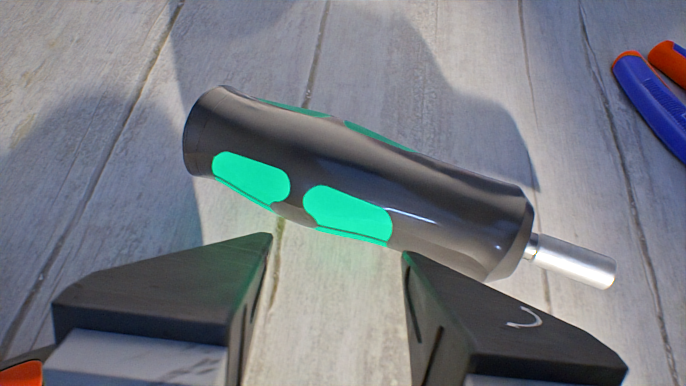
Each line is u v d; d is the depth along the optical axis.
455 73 0.227
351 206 0.151
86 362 0.058
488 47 0.238
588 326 0.161
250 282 0.083
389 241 0.155
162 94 0.210
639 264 0.175
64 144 0.192
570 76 0.230
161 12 0.241
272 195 0.156
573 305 0.165
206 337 0.065
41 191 0.180
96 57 0.221
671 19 0.261
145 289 0.070
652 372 0.153
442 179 0.153
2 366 0.119
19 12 0.237
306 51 0.230
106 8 0.241
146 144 0.194
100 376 0.057
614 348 0.157
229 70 0.220
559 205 0.188
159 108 0.205
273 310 0.159
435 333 0.086
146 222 0.175
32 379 0.114
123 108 0.204
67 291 0.065
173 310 0.065
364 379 0.148
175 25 0.236
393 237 0.153
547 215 0.185
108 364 0.059
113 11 0.240
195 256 0.092
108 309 0.063
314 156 0.155
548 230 0.181
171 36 0.231
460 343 0.072
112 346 0.062
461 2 0.258
